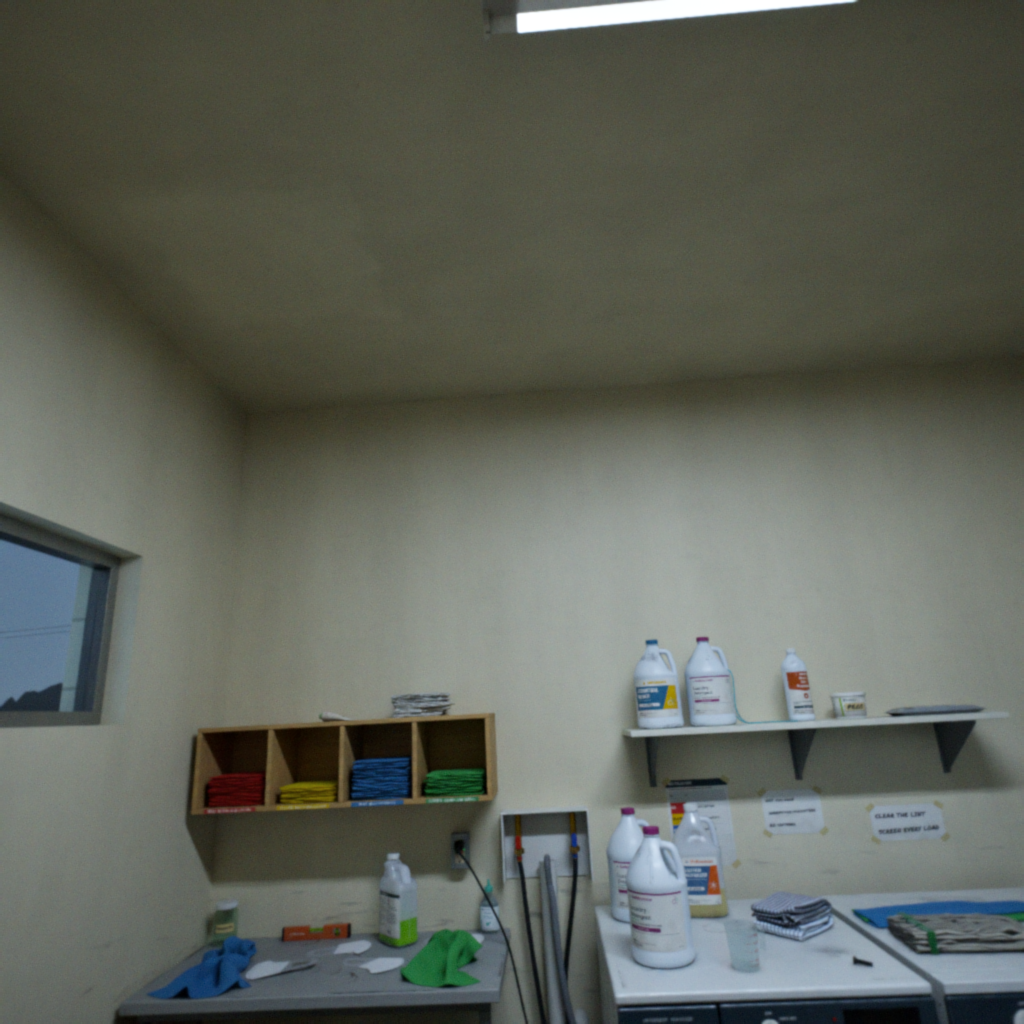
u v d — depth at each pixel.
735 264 2.055
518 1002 2.172
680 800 2.317
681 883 1.644
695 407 2.745
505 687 2.463
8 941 1.460
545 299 2.180
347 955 2.050
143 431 2.093
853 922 1.846
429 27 1.303
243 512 2.724
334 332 2.301
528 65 1.390
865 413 2.694
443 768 2.388
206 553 2.439
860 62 1.422
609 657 2.473
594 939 2.211
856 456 2.644
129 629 1.982
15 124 1.462
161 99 1.422
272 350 2.391
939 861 2.220
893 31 1.359
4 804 1.473
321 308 2.165
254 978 1.890
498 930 2.212
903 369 2.741
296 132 1.518
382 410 2.823
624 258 2.001
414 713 2.261
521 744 2.402
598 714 2.417
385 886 2.171
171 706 2.149
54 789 1.623
